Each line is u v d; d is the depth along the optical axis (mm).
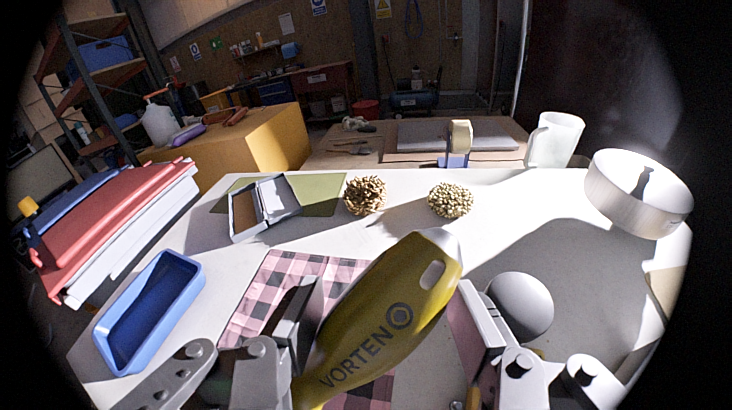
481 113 2806
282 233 438
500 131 841
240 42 3066
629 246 238
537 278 259
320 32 2786
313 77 2606
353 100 3376
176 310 288
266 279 350
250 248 416
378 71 3175
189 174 653
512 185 428
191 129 857
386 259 80
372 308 69
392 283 71
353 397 197
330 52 2948
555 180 410
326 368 68
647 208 190
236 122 932
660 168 227
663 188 194
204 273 377
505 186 430
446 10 2221
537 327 161
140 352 216
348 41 2799
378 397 193
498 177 459
